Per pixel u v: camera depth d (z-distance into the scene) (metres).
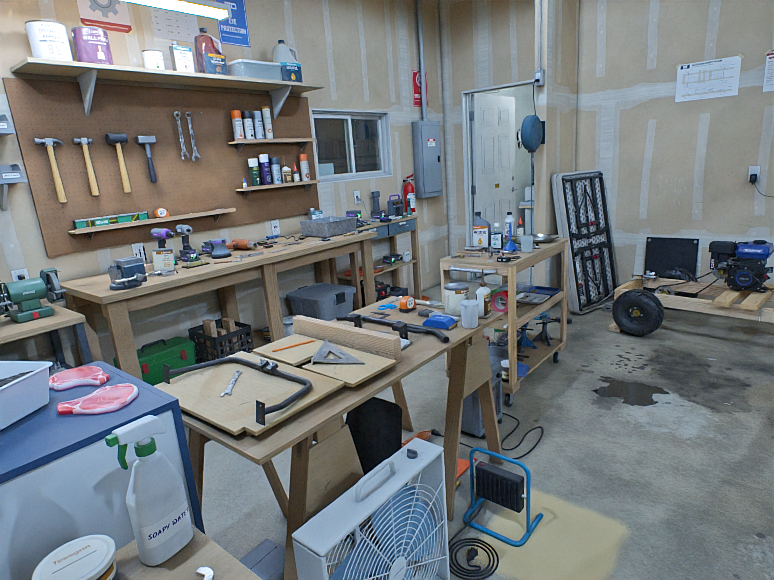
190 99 3.144
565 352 3.507
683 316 4.045
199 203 3.267
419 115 5.038
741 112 3.751
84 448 0.998
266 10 3.526
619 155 4.361
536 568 1.713
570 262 4.187
